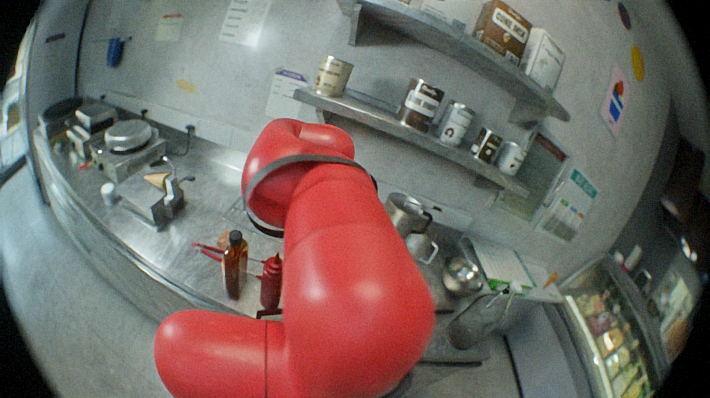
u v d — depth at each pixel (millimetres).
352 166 189
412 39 719
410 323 77
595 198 926
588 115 718
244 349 104
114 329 612
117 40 607
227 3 656
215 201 770
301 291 88
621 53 461
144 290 595
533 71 553
